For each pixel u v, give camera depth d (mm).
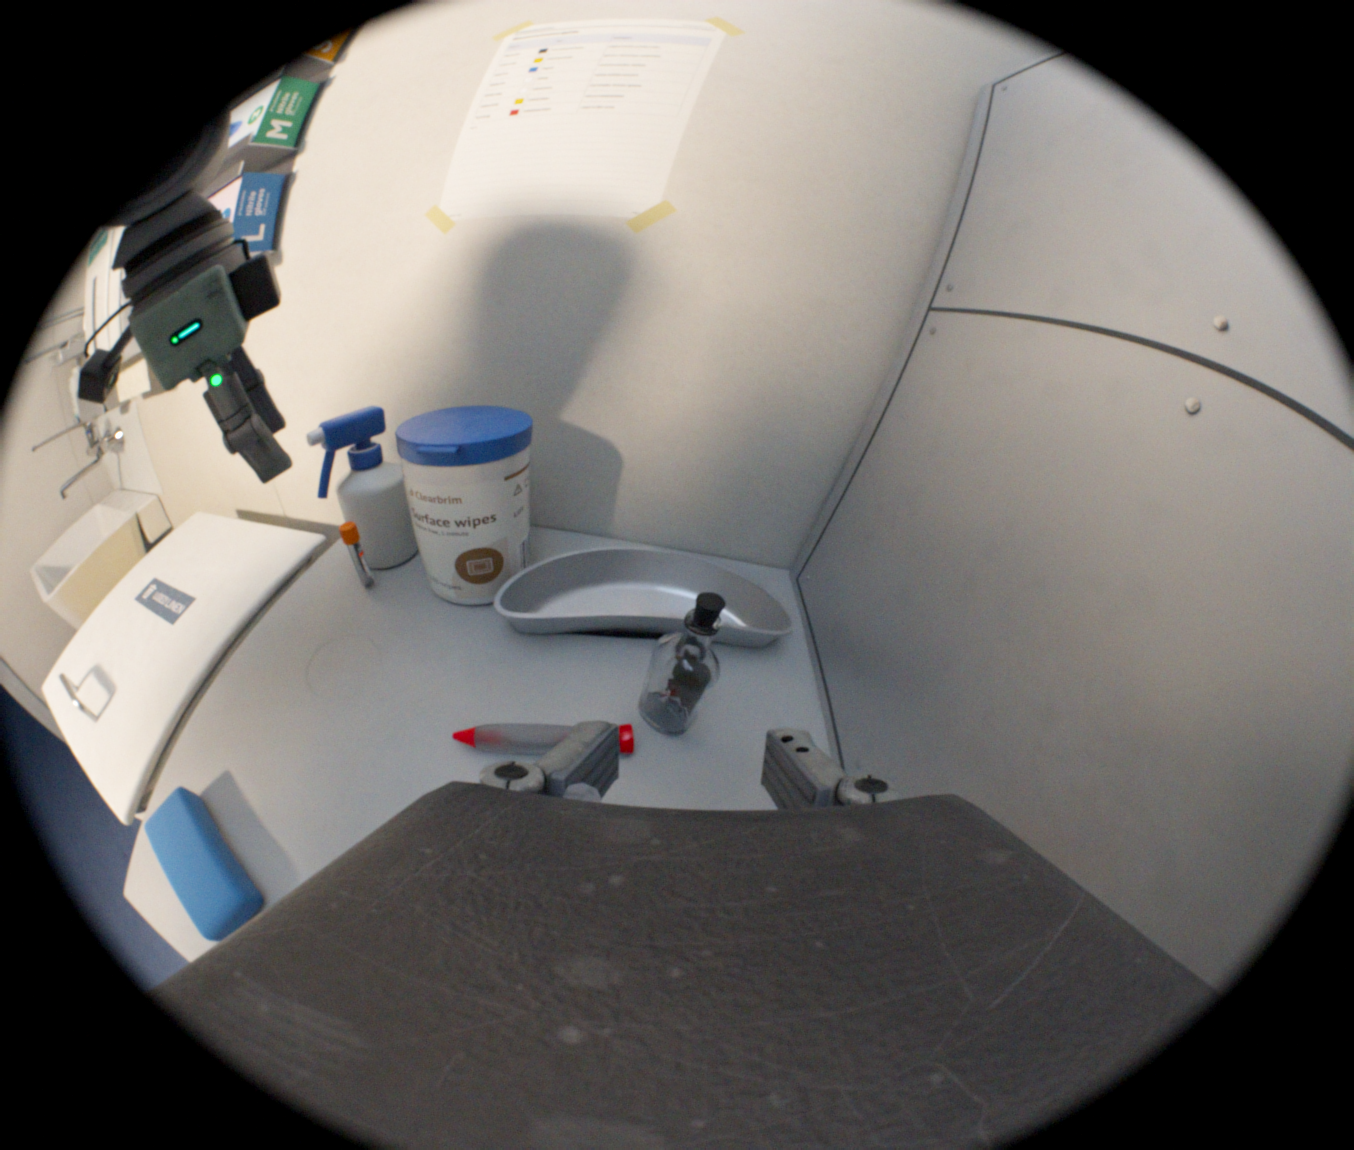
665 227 218
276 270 164
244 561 287
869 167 151
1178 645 63
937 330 215
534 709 265
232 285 51
